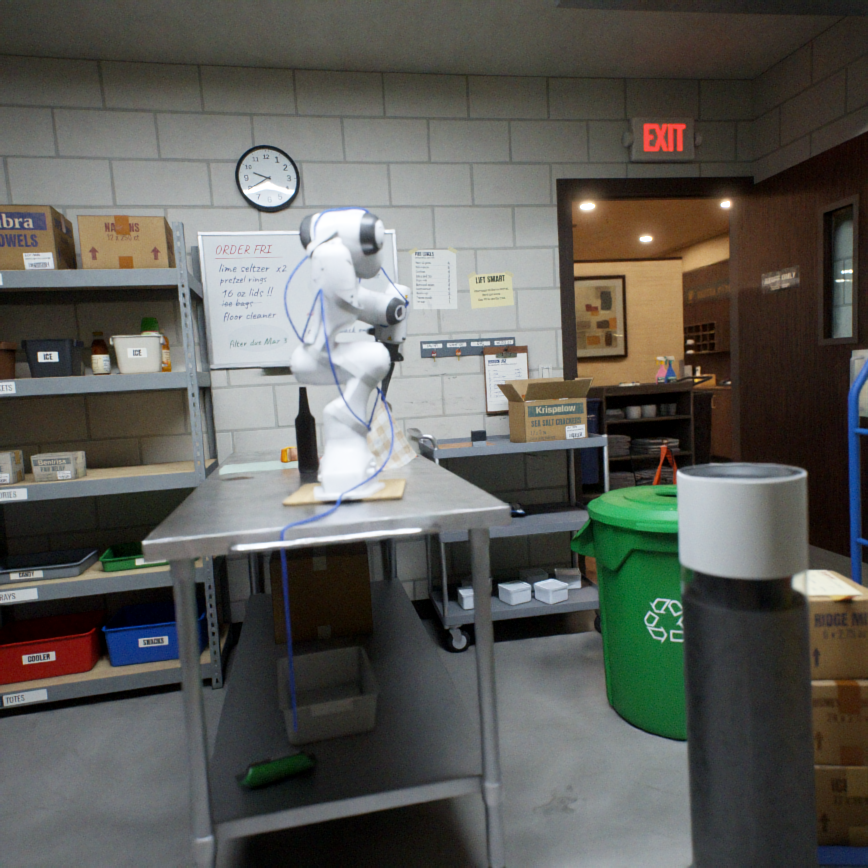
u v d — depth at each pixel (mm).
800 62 3226
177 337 3084
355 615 2556
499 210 3331
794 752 1361
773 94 3405
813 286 3064
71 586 2627
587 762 2099
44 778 2208
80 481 2606
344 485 1685
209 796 1474
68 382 2573
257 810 1551
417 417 3326
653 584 2153
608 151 3417
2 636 2820
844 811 1688
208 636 2979
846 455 2942
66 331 2992
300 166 3135
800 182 3107
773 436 3399
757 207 3407
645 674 2214
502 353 3347
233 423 3157
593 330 5984
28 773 2245
